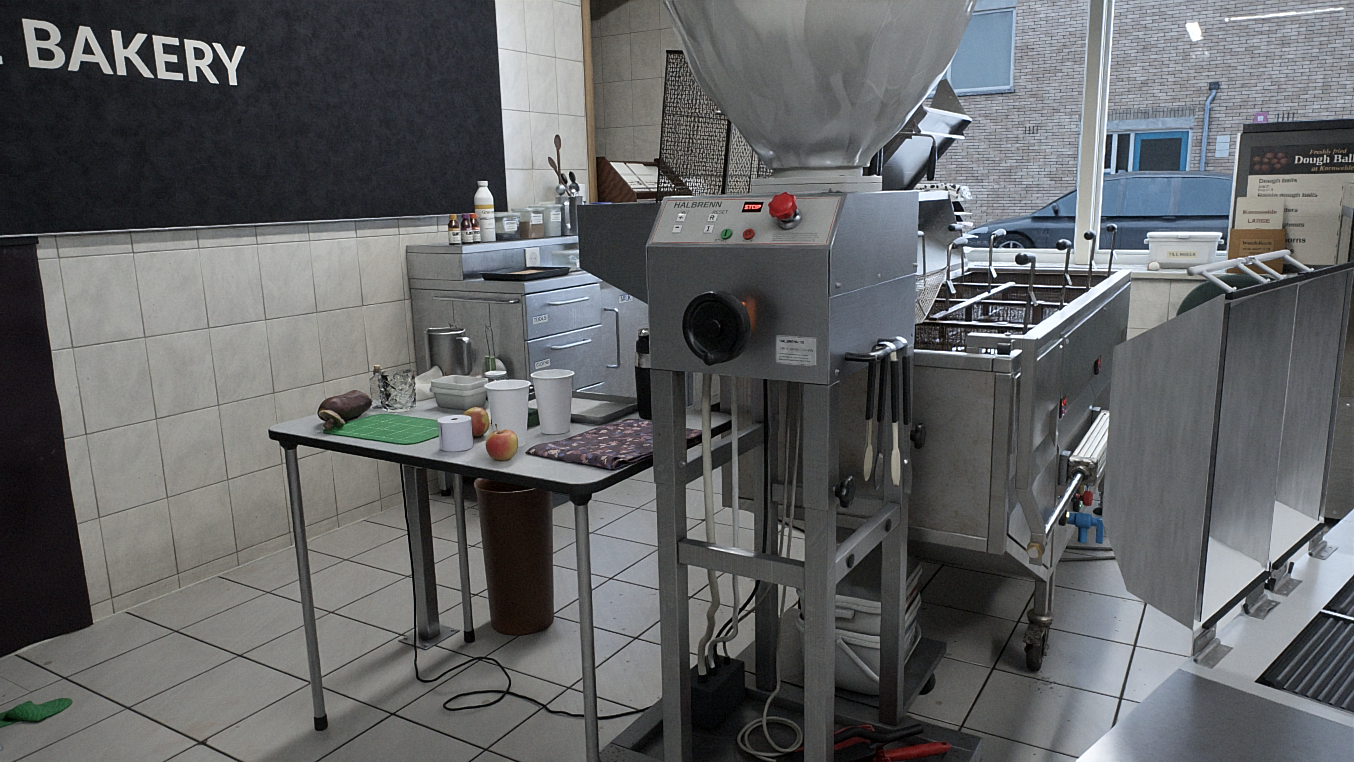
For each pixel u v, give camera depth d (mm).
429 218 3753
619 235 2160
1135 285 4152
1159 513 961
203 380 2991
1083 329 2478
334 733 2165
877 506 1849
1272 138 3910
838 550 1591
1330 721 853
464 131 3848
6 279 2484
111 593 2799
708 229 1513
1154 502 963
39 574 2616
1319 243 3862
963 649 2488
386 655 2528
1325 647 999
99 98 2634
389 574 3069
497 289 3448
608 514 3590
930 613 2701
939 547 2151
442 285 3588
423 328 3690
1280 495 1273
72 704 2317
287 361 3249
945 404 1838
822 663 1533
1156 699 895
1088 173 4403
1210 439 914
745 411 2075
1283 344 1057
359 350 3510
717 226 1510
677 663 1691
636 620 2700
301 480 3338
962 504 1857
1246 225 3932
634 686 2341
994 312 2727
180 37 2815
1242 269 1050
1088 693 2262
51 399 2604
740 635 2595
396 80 3526
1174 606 964
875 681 2009
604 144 5463
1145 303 4144
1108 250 4526
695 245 1512
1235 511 1122
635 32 5222
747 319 1411
